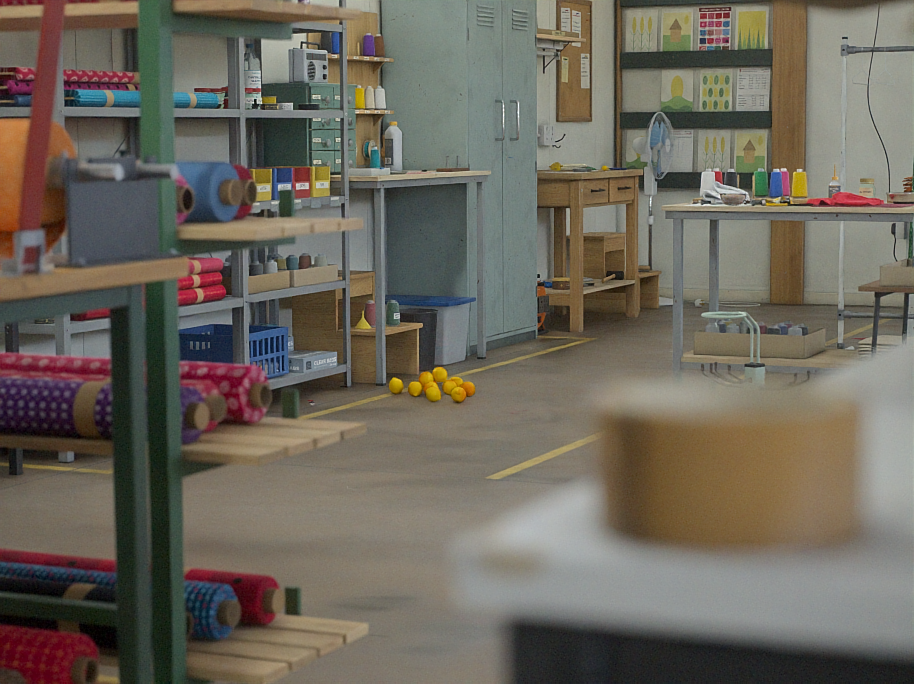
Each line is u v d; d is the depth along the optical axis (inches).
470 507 229.62
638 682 26.74
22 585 135.85
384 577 193.92
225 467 258.13
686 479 26.21
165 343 125.48
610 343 404.58
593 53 490.37
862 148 482.27
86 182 114.08
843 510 26.63
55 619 131.43
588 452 268.17
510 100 397.19
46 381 133.80
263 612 139.59
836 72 483.03
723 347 303.93
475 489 241.11
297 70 343.42
